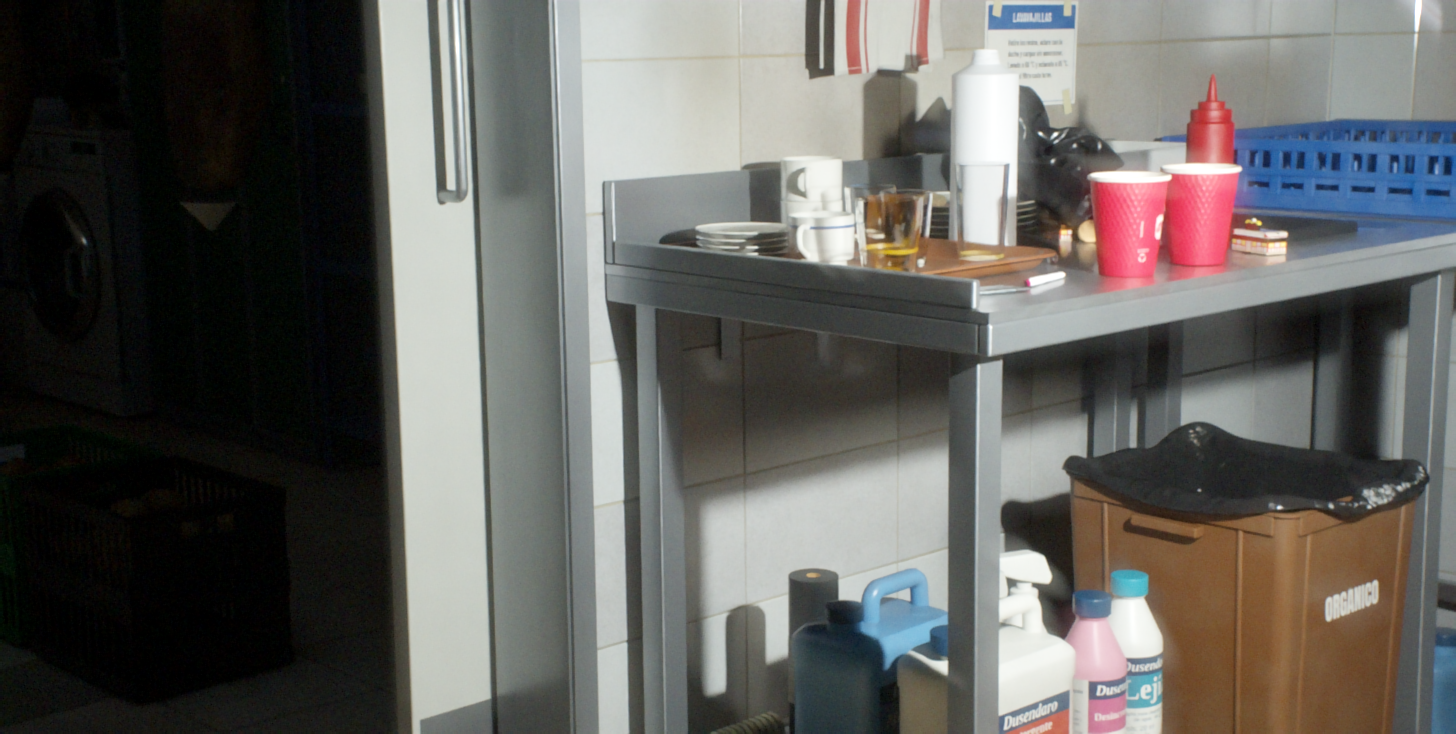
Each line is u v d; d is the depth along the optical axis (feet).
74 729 10.881
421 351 7.820
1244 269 7.283
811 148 8.430
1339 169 9.911
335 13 16.669
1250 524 8.024
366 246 17.156
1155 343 10.033
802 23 8.296
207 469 12.247
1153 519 8.326
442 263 7.835
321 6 16.572
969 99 7.727
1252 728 8.222
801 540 8.706
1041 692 7.162
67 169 19.220
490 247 7.856
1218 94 10.468
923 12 8.489
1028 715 7.122
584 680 7.896
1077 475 8.626
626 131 7.709
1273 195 9.508
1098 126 9.797
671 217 7.847
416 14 7.609
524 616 8.036
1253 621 8.119
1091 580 8.697
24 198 20.026
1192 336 10.608
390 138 7.597
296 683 11.528
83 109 20.231
